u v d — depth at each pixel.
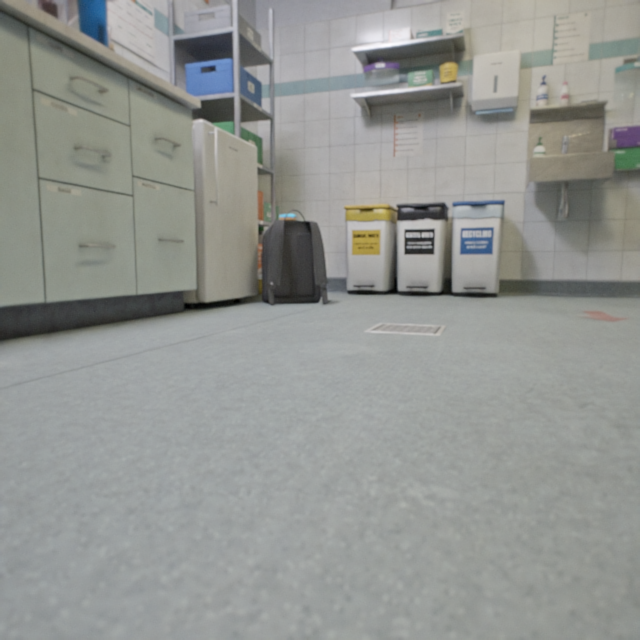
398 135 3.716
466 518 0.451
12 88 1.381
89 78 1.632
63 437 0.656
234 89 2.847
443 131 3.617
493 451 0.610
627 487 0.518
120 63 1.704
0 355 1.224
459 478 0.534
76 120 1.587
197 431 0.678
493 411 0.774
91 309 1.763
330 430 0.682
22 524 0.442
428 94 3.493
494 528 0.435
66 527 0.436
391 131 3.731
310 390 0.894
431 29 3.415
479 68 3.384
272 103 3.282
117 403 0.812
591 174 3.000
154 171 1.949
